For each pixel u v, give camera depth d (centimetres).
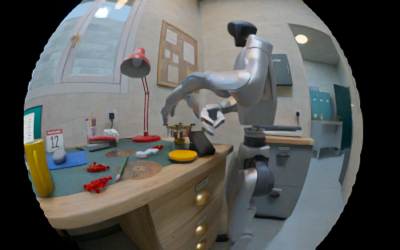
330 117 197.2
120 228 64.3
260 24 93.1
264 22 88.8
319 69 215.5
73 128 46.5
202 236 41.8
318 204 57.2
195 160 34.4
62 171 16.9
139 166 28.7
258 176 31.0
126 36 65.2
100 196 13.9
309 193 83.7
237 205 32.0
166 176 24.3
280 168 68.3
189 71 125.7
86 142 49.7
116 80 67.9
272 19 80.2
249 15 96.9
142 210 23.5
